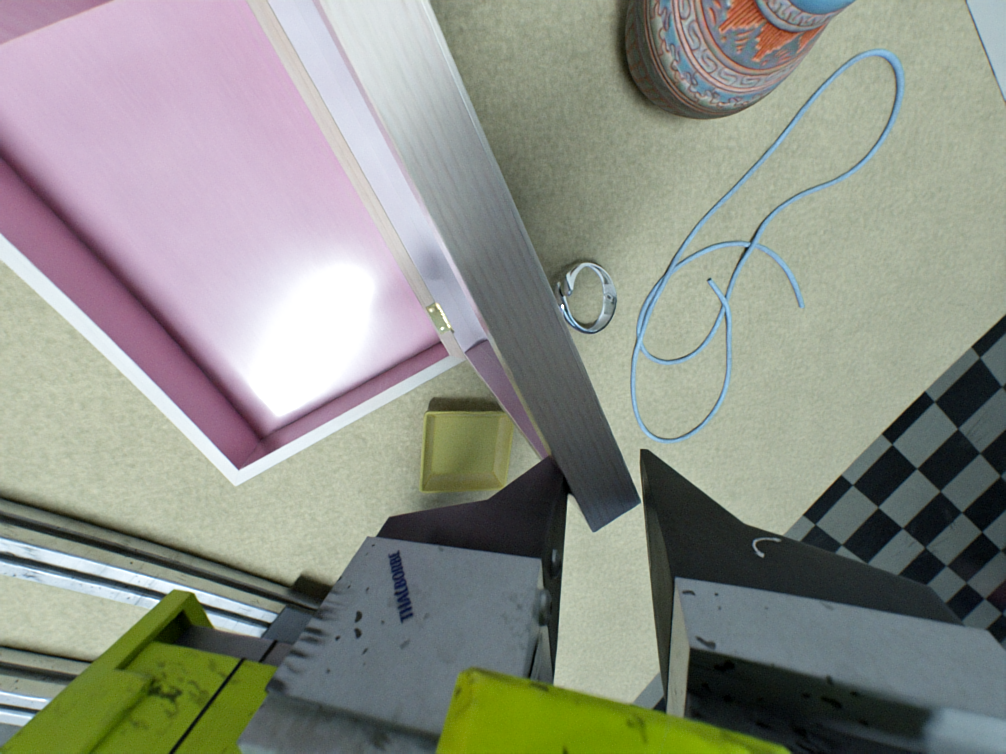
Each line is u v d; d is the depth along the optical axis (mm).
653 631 535
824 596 63
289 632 357
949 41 378
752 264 400
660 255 374
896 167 405
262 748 53
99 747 64
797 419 480
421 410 363
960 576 2103
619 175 342
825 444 504
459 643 59
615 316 381
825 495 1700
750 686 56
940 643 54
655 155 344
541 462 117
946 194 429
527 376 96
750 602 60
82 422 303
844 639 55
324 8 67
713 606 60
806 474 513
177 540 346
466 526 84
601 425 106
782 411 471
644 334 395
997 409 1771
